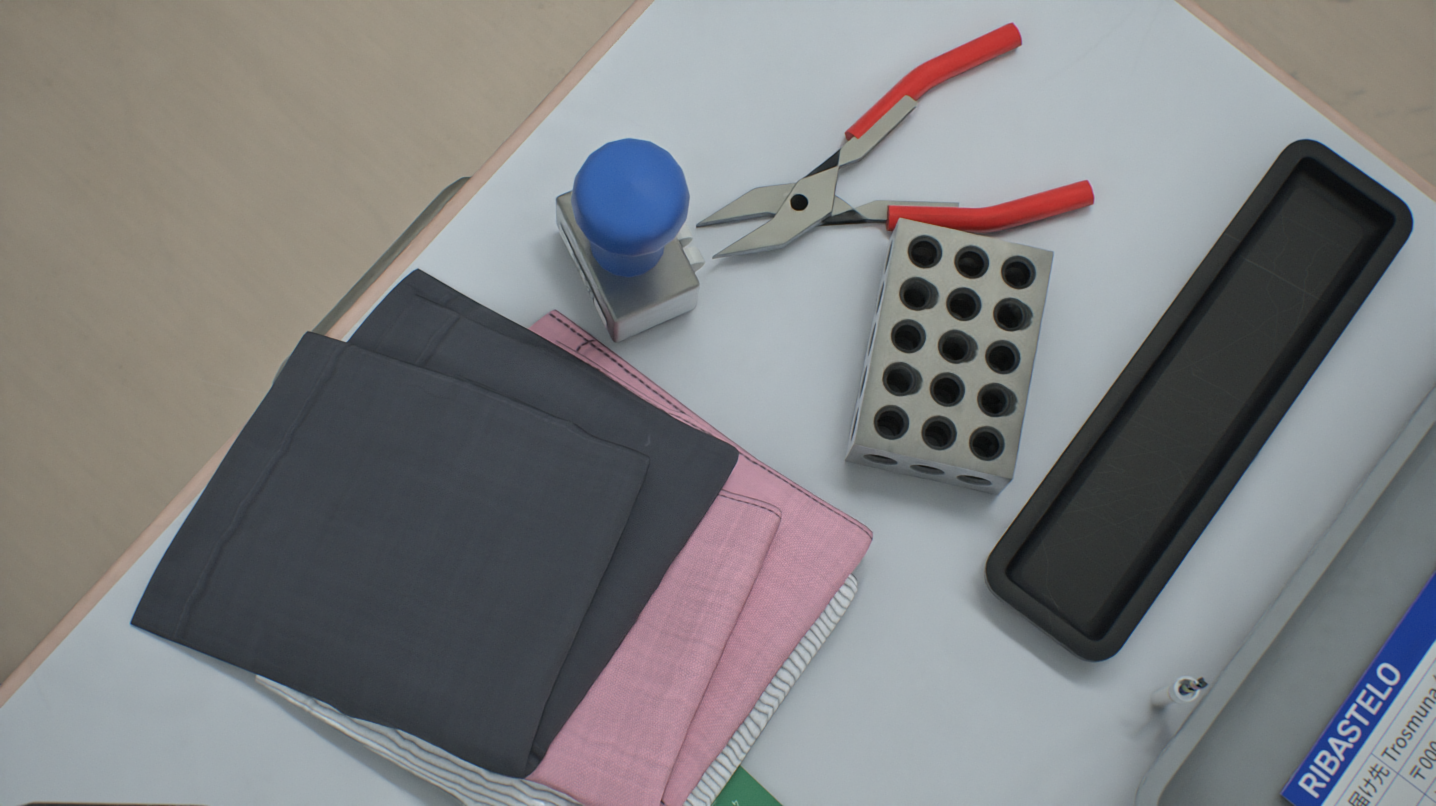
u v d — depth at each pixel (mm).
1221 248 724
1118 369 727
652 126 739
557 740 660
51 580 1488
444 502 674
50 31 1583
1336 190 740
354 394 699
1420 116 1621
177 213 1555
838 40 750
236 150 1569
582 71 743
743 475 700
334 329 718
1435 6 1643
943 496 714
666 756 653
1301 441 724
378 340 713
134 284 1541
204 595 685
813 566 683
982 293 704
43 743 680
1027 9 757
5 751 679
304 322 1540
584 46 1601
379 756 684
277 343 1536
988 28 754
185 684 687
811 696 696
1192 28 758
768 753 691
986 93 748
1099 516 712
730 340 723
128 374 1525
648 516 676
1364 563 712
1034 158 743
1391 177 748
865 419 692
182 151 1566
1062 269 734
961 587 707
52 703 683
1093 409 723
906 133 743
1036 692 700
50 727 682
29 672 686
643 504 679
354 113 1580
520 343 704
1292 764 695
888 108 736
